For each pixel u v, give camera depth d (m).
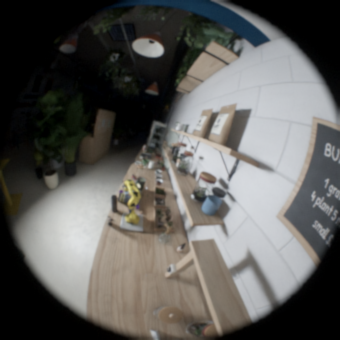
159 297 0.249
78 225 1.081
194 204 0.532
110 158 3.706
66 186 1.593
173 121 2.617
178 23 1.074
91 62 3.228
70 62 2.227
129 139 7.903
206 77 0.960
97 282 0.217
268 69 0.226
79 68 3.505
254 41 0.179
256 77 0.324
